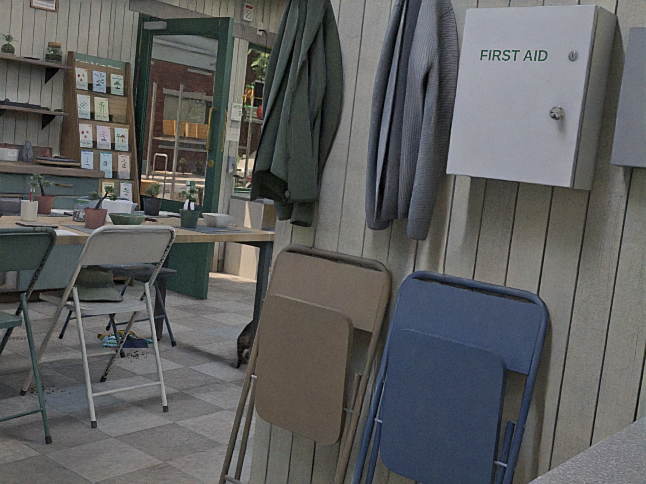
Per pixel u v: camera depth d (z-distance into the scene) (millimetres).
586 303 1907
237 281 7081
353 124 2325
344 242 2351
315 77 2269
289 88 2255
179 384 3918
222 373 4187
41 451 2932
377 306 2224
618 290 1858
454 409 1999
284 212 2410
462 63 1953
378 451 2285
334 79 2308
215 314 5612
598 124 1861
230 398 3787
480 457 1961
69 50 5951
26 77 5723
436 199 2155
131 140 6257
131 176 6264
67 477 2739
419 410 2064
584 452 830
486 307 2032
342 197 2355
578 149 1798
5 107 5406
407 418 2089
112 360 3758
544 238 1968
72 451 2963
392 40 2061
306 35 2230
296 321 2311
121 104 6245
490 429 1940
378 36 2266
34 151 5827
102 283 3450
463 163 1956
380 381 2174
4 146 5527
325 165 2391
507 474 1916
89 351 4324
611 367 1870
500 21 1889
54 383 3722
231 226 4255
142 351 4441
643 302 1823
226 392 3872
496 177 1902
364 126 2301
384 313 2221
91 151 5964
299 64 2221
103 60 6130
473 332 2040
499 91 1894
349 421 2221
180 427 3334
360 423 2325
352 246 2333
